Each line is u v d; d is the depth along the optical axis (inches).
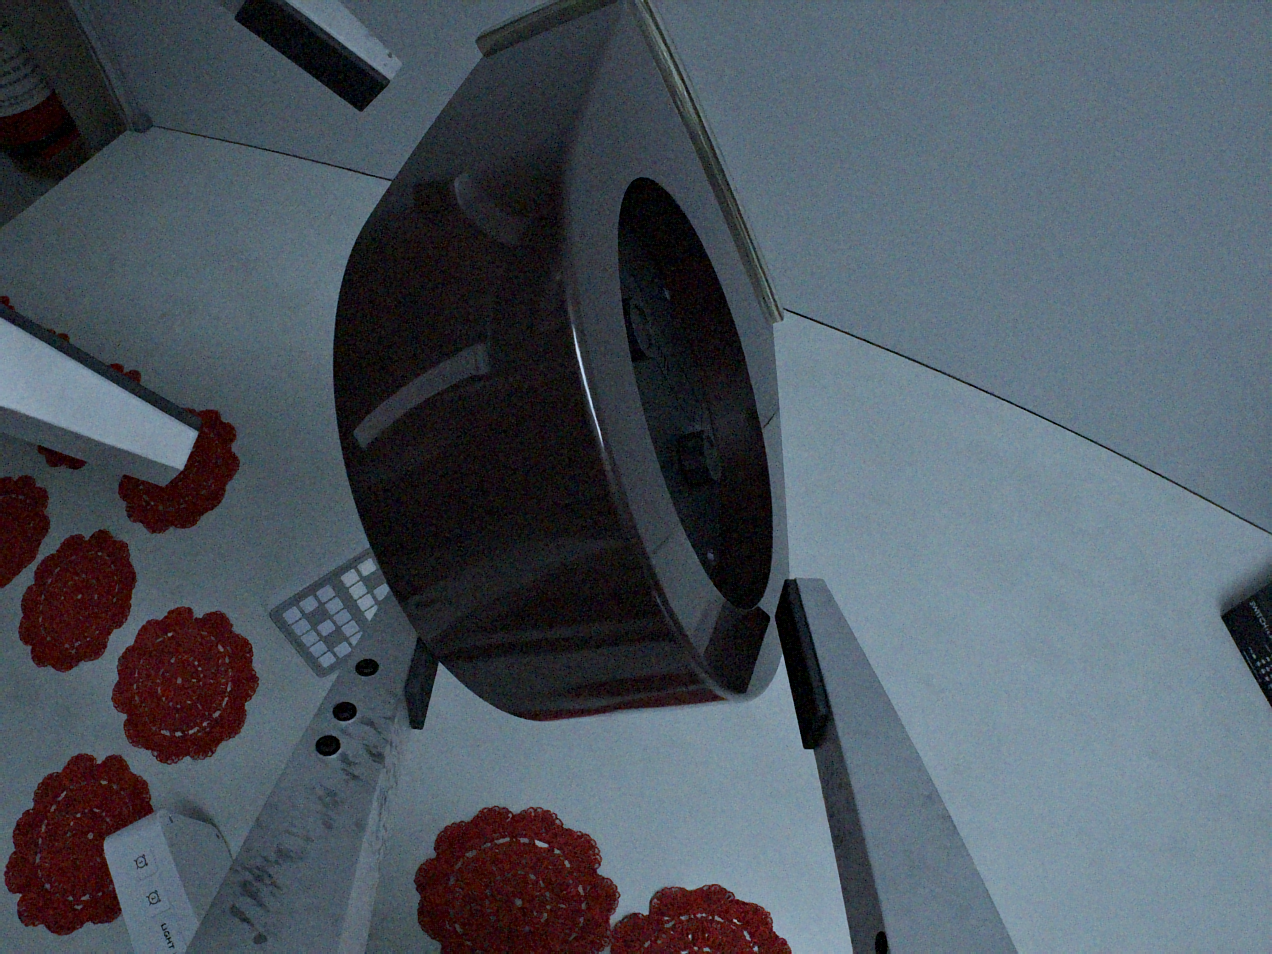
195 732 15.48
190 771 15.05
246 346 21.83
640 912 14.35
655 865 14.91
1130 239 15.94
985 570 19.02
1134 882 14.51
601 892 14.42
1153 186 14.52
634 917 14.19
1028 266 18.22
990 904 3.20
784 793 15.85
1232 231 14.16
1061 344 19.57
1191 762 16.11
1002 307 19.67
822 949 13.97
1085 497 20.46
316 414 20.57
